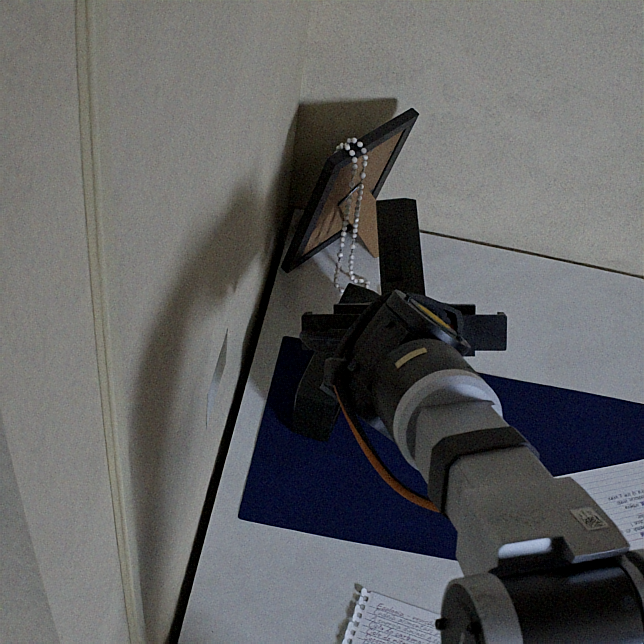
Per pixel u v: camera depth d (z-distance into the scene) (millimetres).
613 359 1061
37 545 370
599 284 1137
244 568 850
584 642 365
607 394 1027
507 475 447
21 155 278
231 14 561
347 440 951
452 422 498
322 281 1088
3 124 259
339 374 595
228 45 574
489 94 1022
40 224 308
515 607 369
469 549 426
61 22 285
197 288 643
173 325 582
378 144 992
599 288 1132
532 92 1011
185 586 869
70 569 429
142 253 464
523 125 1043
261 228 947
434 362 536
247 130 725
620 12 925
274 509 892
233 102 636
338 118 1075
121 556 536
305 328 746
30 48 265
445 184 1118
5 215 275
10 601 406
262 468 920
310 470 924
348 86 1043
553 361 1049
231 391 958
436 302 649
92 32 298
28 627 423
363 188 1048
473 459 462
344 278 1095
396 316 592
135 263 454
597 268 1169
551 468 955
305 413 916
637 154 1043
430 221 1160
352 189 1046
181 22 442
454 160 1092
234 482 907
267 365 1002
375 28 987
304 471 923
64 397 375
